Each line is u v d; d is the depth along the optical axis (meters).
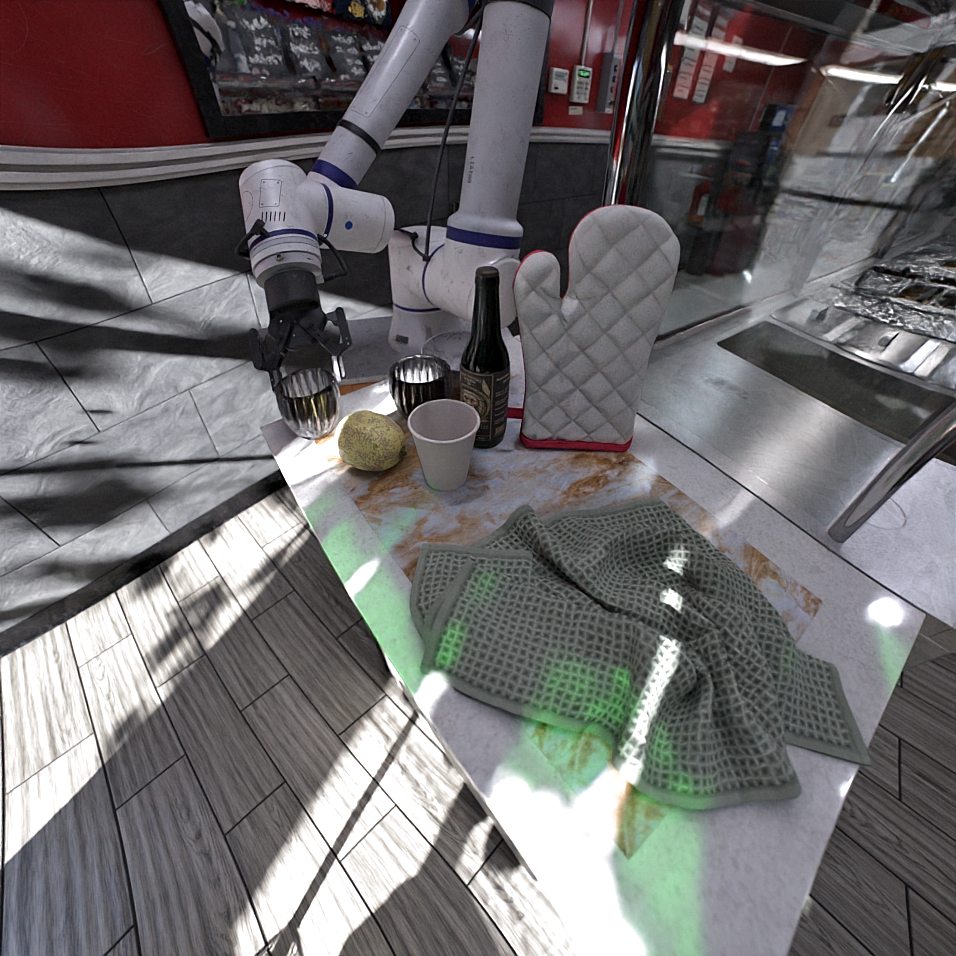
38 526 1.114
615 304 0.442
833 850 0.885
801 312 1.012
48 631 1.257
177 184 0.983
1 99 0.747
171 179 0.968
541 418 0.547
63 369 0.993
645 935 0.231
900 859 0.881
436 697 0.348
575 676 0.341
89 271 0.939
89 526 1.228
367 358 1.066
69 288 0.926
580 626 0.367
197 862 0.862
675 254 0.402
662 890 0.244
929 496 0.519
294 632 1.320
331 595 1.427
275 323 0.559
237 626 1.321
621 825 0.271
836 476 0.548
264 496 1.746
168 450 1.336
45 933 0.800
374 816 0.945
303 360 1.587
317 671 1.229
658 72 0.407
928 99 5.098
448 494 0.520
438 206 1.662
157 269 1.051
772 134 3.430
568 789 0.292
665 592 0.387
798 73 5.818
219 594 1.405
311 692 1.180
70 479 1.126
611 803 0.282
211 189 1.047
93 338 1.013
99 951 0.779
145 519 1.376
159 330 1.137
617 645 0.348
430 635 0.364
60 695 1.115
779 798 0.266
